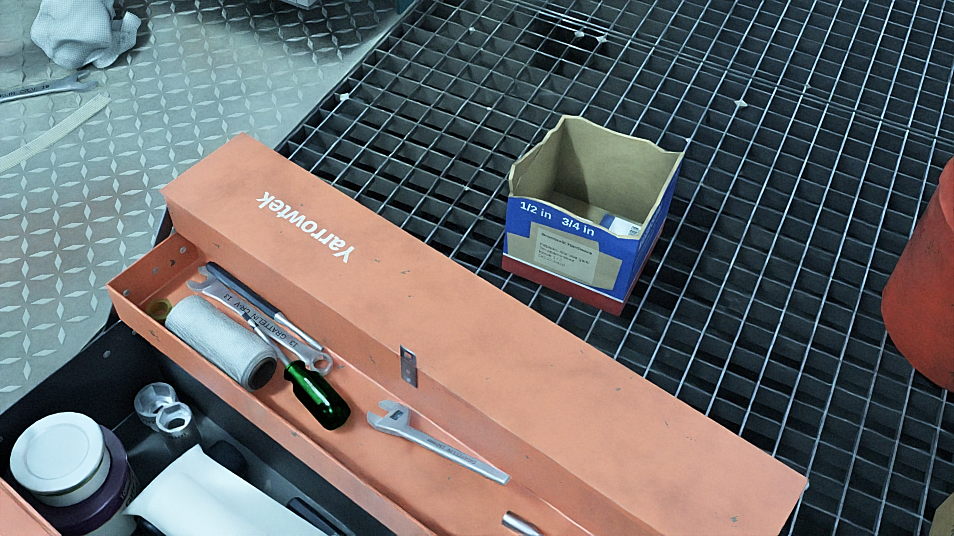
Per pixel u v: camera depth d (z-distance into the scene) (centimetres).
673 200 117.4
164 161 117.8
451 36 141.1
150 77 128.5
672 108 131.2
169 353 81.4
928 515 156.7
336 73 130.6
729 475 65.2
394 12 140.5
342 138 122.0
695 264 109.7
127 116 122.8
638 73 132.9
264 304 84.8
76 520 76.9
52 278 104.9
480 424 69.7
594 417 67.8
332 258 76.7
